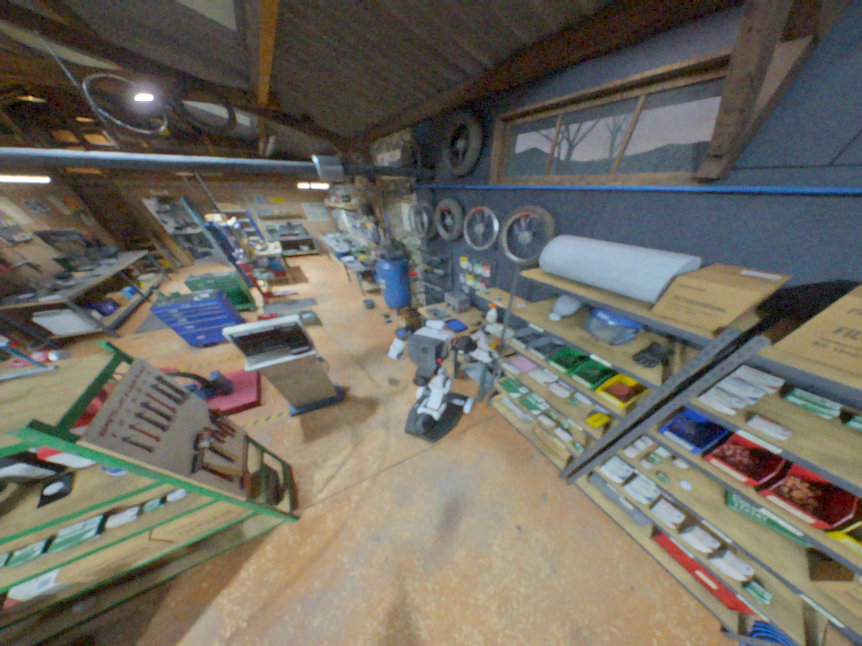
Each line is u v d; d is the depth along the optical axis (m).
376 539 1.599
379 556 1.526
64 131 6.958
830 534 0.812
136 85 2.306
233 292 4.412
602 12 1.056
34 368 0.858
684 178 1.129
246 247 5.232
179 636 1.248
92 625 1.276
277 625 1.282
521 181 1.828
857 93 0.717
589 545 1.584
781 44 0.735
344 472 1.971
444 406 2.231
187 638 1.243
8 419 0.673
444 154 2.132
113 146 7.744
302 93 2.703
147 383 0.985
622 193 1.282
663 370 1.119
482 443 2.207
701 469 1.026
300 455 2.091
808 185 0.840
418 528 1.653
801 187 0.824
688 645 1.240
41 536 0.996
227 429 1.359
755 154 0.901
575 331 1.417
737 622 1.242
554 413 1.987
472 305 2.975
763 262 0.989
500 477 1.949
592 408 1.650
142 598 1.361
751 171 0.924
